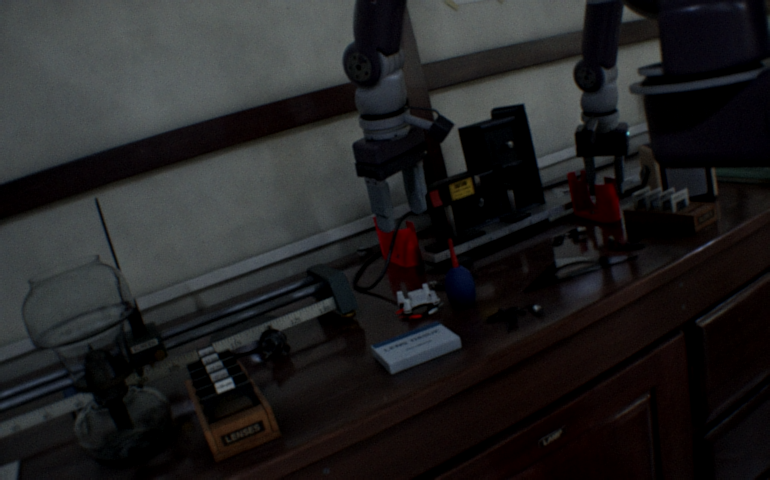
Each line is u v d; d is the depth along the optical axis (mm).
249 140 1328
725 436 1044
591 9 1011
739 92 468
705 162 516
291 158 1393
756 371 1065
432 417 771
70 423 872
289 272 1418
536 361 834
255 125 1327
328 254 1455
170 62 1254
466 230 1242
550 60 1650
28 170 1153
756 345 1054
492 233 1215
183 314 1322
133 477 684
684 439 986
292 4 1353
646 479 951
